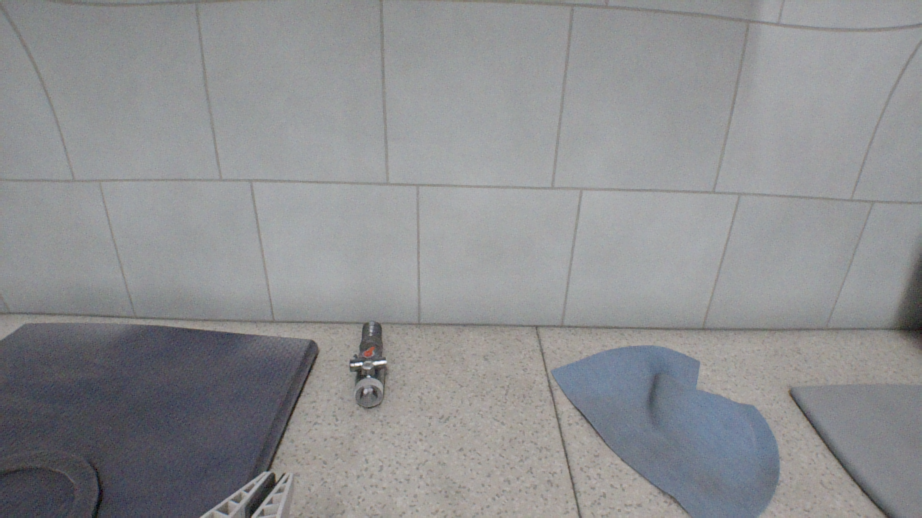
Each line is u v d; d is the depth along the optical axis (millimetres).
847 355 510
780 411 439
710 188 475
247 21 404
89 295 519
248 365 445
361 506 350
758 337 537
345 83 428
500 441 405
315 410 428
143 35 404
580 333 534
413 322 539
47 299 521
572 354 503
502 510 351
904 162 463
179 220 482
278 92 430
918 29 411
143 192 468
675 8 403
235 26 405
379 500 355
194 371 435
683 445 400
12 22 400
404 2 400
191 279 512
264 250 498
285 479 220
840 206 484
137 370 428
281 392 417
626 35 413
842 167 465
